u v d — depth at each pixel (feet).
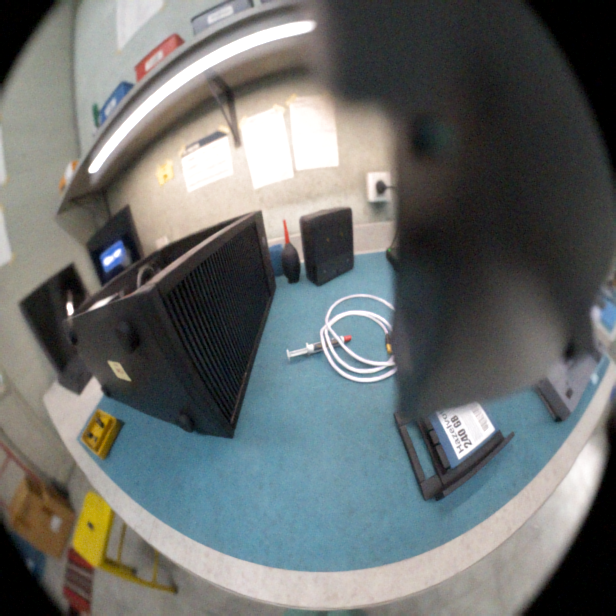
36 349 0.855
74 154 1.239
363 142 1.514
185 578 1.170
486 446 0.331
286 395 0.793
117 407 0.802
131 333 0.406
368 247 1.964
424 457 0.436
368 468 0.482
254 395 0.821
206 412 0.566
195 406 0.560
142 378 0.553
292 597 0.224
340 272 1.582
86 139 1.287
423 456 0.440
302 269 1.876
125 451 0.576
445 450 0.389
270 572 0.285
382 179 1.561
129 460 0.543
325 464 0.531
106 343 0.503
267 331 1.191
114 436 0.618
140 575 0.923
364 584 0.219
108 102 0.702
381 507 0.373
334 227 1.389
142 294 0.354
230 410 0.691
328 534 0.354
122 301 0.375
